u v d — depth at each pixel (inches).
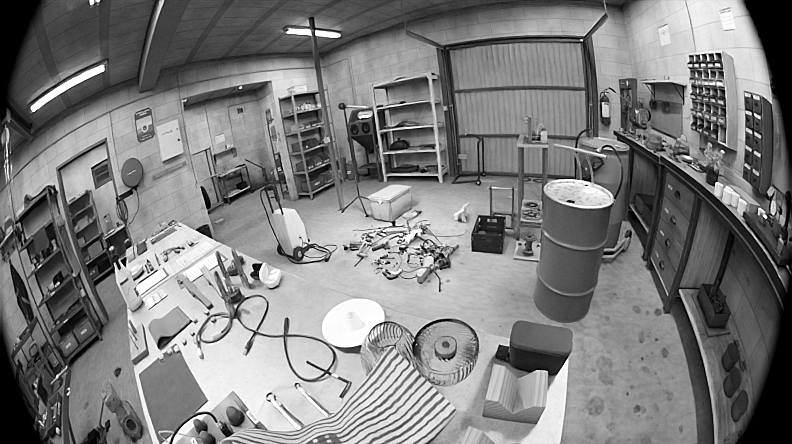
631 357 35.90
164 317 23.30
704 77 23.05
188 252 42.28
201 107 208.12
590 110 116.68
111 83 61.15
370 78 188.62
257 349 19.45
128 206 85.36
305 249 111.45
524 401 11.00
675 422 15.81
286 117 177.83
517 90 140.24
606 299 54.08
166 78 94.69
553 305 54.64
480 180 163.70
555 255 51.62
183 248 43.95
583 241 45.31
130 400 37.07
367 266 95.68
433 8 133.37
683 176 33.20
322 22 128.39
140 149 88.81
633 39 75.84
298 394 15.36
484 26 132.28
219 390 15.15
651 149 54.77
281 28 118.15
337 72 201.56
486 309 65.52
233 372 16.98
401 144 181.15
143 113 86.60
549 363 12.59
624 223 83.14
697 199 27.78
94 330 53.88
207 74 118.14
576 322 51.95
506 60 136.23
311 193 185.91
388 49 171.65
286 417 13.47
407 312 70.77
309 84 193.00
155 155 97.87
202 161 218.93
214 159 231.33
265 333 21.28
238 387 15.64
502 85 143.99
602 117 110.20
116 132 73.23
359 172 229.07
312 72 193.75
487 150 166.18
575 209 44.58
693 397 15.85
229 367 17.45
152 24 44.92
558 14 104.03
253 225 160.25
